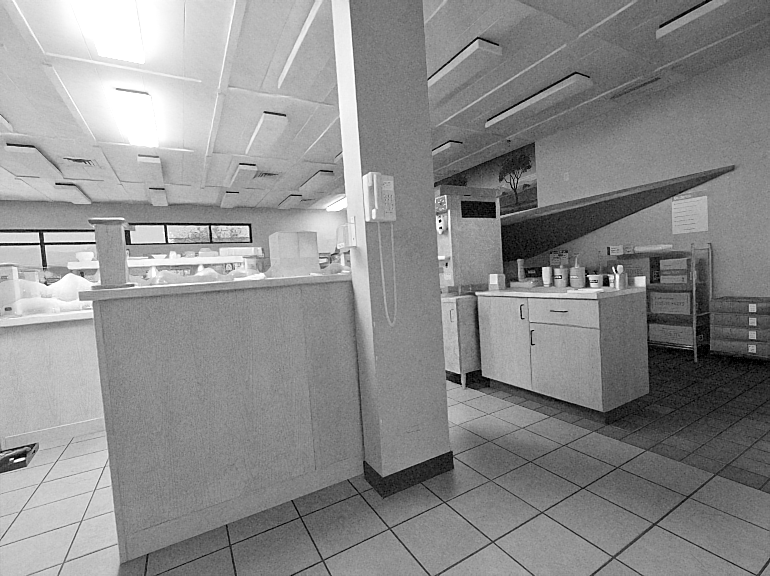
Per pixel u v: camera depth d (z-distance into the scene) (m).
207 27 2.619
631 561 1.329
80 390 2.862
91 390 2.896
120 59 2.913
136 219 7.846
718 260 3.798
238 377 1.714
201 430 1.638
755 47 3.378
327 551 1.479
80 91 3.335
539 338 2.733
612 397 2.408
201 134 4.472
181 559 1.490
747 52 3.455
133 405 1.511
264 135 4.386
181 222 8.268
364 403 1.928
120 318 1.487
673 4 2.715
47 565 1.508
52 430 2.775
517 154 5.877
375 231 1.779
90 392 2.893
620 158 4.541
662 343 3.935
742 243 3.626
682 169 4.001
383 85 1.795
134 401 1.513
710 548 1.363
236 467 1.713
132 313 1.507
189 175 6.097
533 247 5.476
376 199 1.670
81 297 1.393
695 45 3.276
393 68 1.823
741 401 2.649
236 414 1.711
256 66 3.135
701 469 1.862
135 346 1.513
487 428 2.495
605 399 2.367
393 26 1.821
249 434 1.741
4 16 2.386
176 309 1.586
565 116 4.692
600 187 4.783
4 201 6.822
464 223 3.337
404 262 1.864
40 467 2.376
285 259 7.058
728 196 3.688
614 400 2.420
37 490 2.097
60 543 1.636
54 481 2.185
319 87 3.554
